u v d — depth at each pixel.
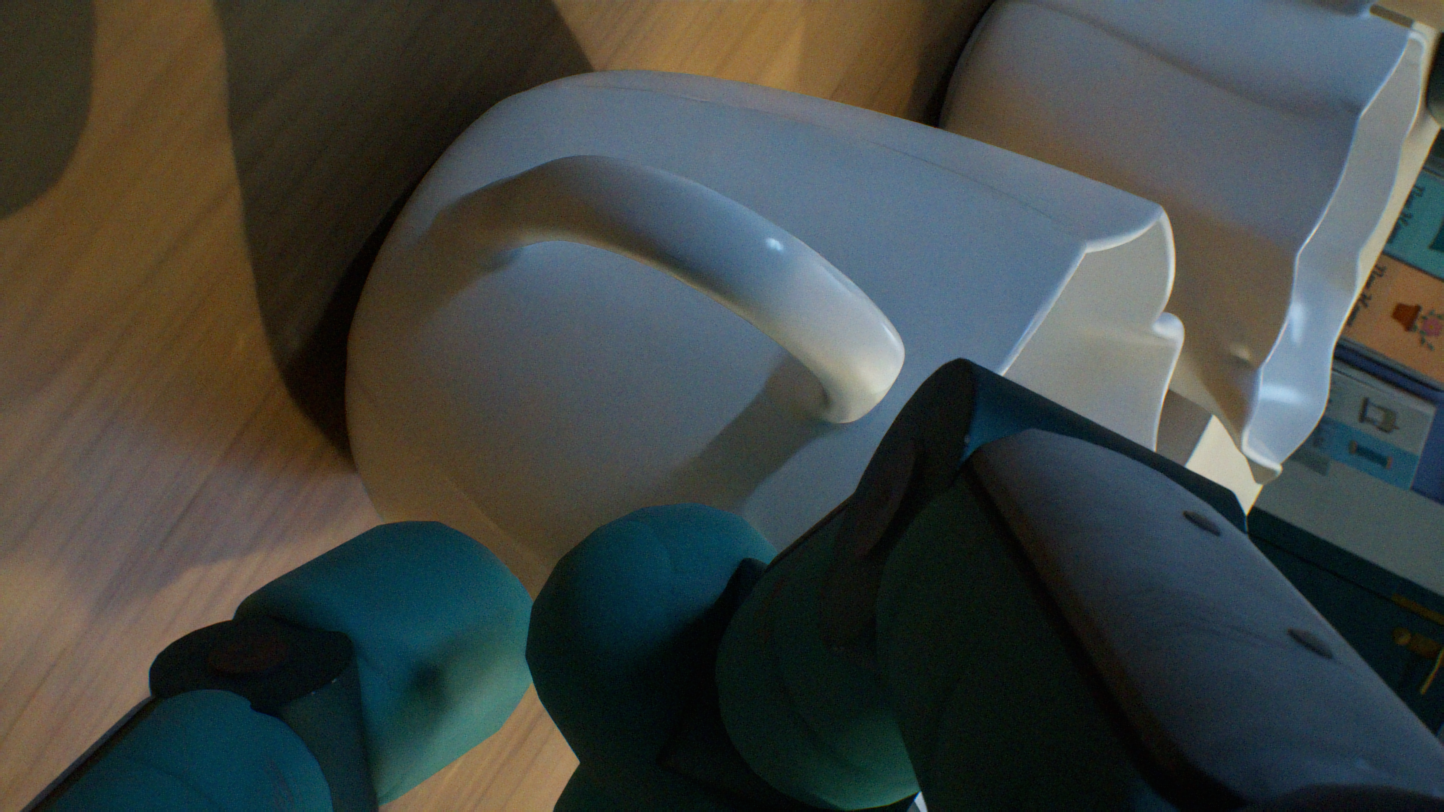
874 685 0.110
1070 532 0.084
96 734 0.216
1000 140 0.343
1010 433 0.101
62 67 0.169
